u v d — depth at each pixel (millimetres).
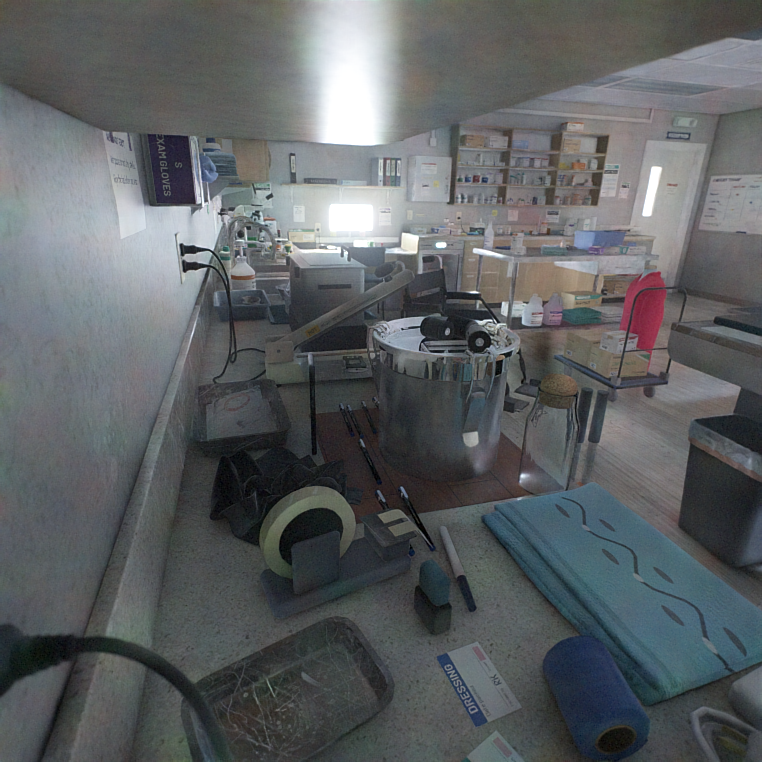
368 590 568
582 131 6155
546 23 173
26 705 274
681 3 153
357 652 475
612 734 401
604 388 3709
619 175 6749
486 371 723
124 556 437
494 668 477
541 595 567
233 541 643
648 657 462
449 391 722
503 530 648
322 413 1022
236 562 607
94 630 363
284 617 522
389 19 173
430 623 509
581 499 709
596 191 6568
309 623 523
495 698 448
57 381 358
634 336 3463
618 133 6525
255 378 1182
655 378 3485
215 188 1589
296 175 5597
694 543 2043
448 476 775
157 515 571
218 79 270
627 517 668
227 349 1430
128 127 485
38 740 285
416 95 301
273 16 172
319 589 540
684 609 525
